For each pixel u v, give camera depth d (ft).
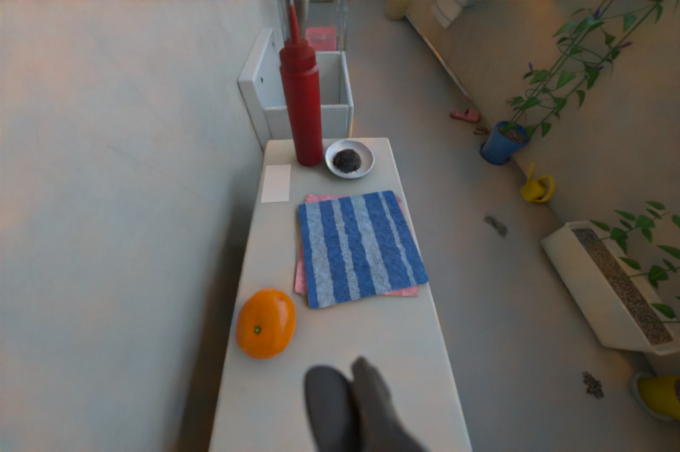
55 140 0.466
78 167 0.515
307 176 1.173
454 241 3.237
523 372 2.351
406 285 0.835
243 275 0.875
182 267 0.898
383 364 0.717
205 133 1.101
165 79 0.820
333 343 0.749
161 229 0.788
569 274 2.817
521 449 2.007
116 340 0.599
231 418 0.636
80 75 0.518
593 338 2.532
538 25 3.589
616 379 2.302
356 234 0.954
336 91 2.694
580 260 2.662
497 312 2.696
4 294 0.378
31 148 0.423
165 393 0.771
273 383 0.685
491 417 2.142
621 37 2.512
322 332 0.767
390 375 0.700
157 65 0.778
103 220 0.576
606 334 2.423
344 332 0.768
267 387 0.679
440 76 6.142
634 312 2.283
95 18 0.551
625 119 2.546
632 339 2.174
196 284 0.991
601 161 2.831
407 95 5.512
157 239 0.768
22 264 0.406
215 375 1.118
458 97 5.520
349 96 1.810
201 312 1.021
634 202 2.506
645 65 2.319
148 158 0.735
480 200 3.673
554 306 2.737
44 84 0.444
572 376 2.325
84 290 0.521
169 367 0.798
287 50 0.741
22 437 0.387
